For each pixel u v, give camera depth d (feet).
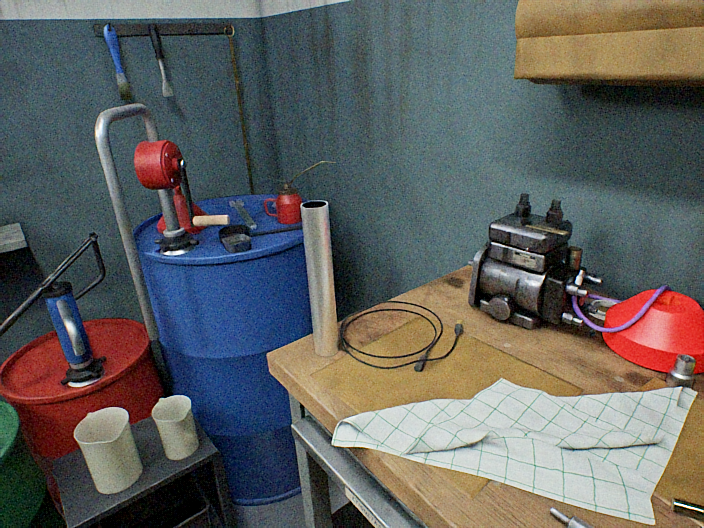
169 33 4.727
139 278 3.502
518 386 2.188
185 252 4.083
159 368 5.775
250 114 5.512
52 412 3.928
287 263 4.117
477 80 3.258
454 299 2.986
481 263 2.755
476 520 1.591
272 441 4.710
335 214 5.198
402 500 1.808
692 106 2.324
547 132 2.963
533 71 2.414
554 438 1.837
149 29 4.478
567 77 2.287
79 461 3.755
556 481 1.709
